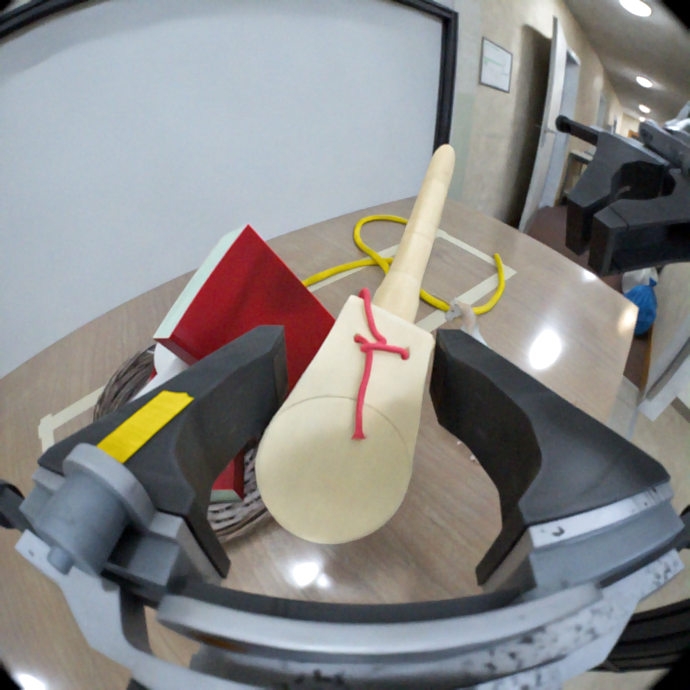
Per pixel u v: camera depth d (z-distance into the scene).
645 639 0.084
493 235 0.837
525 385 0.074
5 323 0.409
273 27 0.427
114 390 0.401
